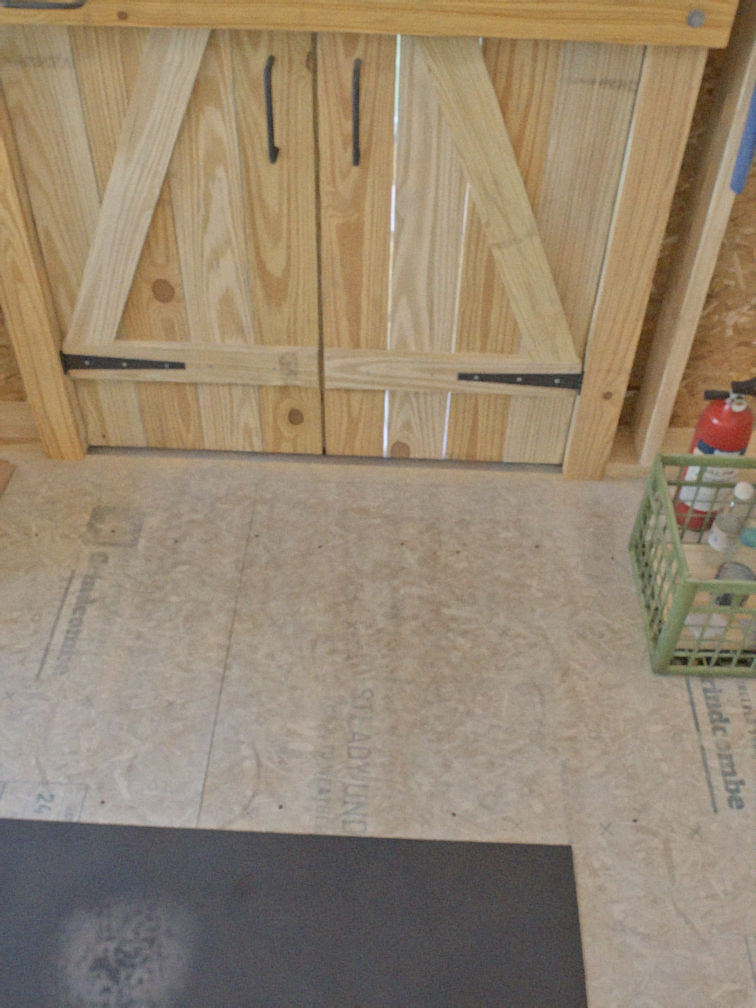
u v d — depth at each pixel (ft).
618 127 5.571
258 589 6.515
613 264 6.032
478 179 5.758
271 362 6.756
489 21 4.920
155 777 5.519
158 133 5.630
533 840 5.297
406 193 5.913
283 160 5.793
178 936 4.877
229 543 6.803
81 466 7.327
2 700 5.853
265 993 4.693
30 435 7.376
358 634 6.267
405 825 5.345
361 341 6.692
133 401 7.140
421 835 5.306
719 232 5.916
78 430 7.218
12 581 6.518
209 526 6.915
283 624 6.312
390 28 4.964
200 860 5.163
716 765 5.642
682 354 6.559
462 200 5.931
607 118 5.537
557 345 6.569
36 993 4.664
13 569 6.593
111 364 6.806
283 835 5.274
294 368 6.785
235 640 6.213
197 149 5.763
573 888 5.094
